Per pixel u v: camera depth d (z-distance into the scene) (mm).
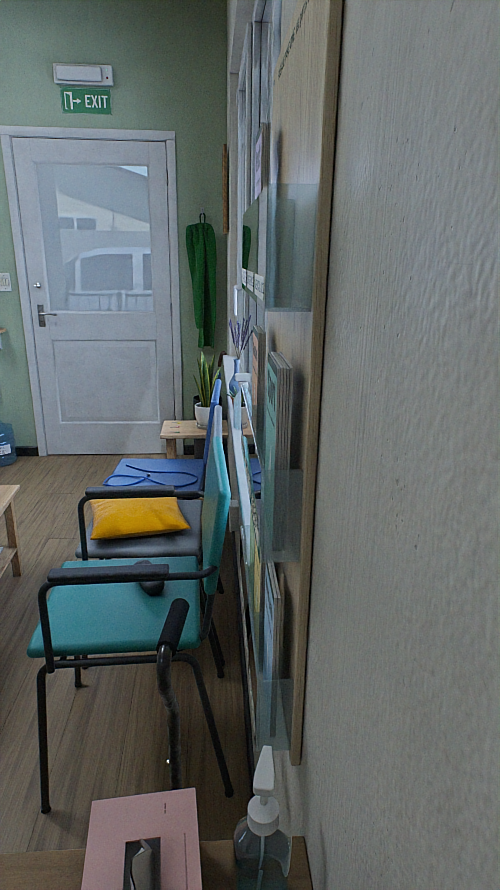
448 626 257
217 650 1923
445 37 255
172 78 3367
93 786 1557
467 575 237
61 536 2922
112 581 1267
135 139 3458
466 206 235
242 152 2939
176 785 984
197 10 3265
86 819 1467
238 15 2212
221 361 3603
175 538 1961
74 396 3962
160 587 1556
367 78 381
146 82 3365
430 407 275
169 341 3875
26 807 1497
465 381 237
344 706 465
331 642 513
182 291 3771
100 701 1850
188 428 2869
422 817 292
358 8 402
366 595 394
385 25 341
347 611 451
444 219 257
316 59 490
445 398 258
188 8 3259
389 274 337
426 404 280
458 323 243
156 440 4104
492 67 213
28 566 2639
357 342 412
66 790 1544
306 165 545
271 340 877
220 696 1877
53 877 630
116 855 570
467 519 236
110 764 1624
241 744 1695
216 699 1864
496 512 212
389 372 338
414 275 295
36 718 1780
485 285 219
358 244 407
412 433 300
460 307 241
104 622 1446
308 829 653
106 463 3949
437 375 266
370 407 379
